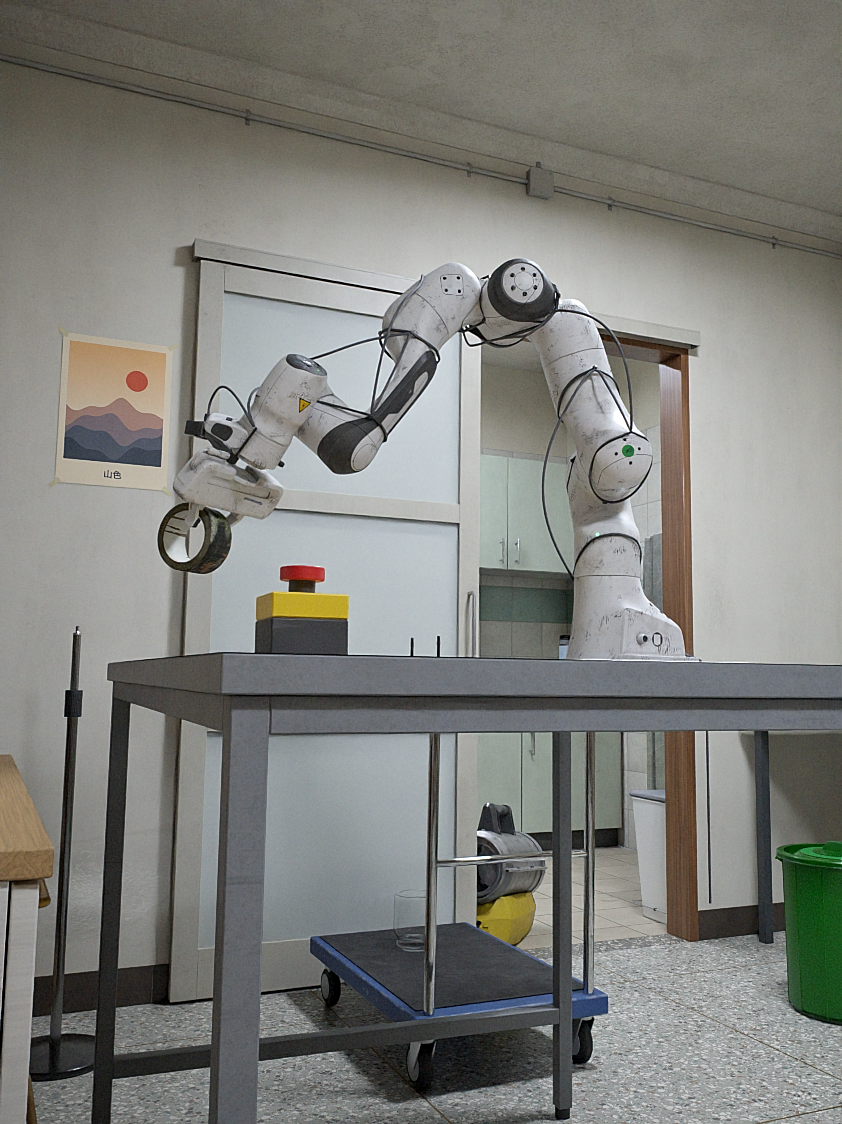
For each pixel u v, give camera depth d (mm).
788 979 2771
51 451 2763
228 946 745
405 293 1714
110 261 2881
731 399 3759
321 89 3151
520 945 3367
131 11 2823
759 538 3746
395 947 2683
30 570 2710
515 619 5876
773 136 3425
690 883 3463
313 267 3078
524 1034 2528
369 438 1626
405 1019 2178
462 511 3209
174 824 2794
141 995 2715
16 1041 690
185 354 2941
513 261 1672
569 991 2076
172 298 2943
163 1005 2711
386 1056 2369
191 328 2956
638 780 5283
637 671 885
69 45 2883
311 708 787
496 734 5107
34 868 699
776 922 3598
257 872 759
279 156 3124
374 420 1628
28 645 2689
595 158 3551
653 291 3663
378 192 3251
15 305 2764
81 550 2769
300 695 786
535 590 5950
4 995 699
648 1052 2418
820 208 3942
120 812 1798
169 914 2765
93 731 2733
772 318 3883
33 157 2824
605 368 1727
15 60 2813
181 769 2776
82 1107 2070
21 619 2689
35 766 2666
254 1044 745
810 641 3795
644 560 4466
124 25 2884
